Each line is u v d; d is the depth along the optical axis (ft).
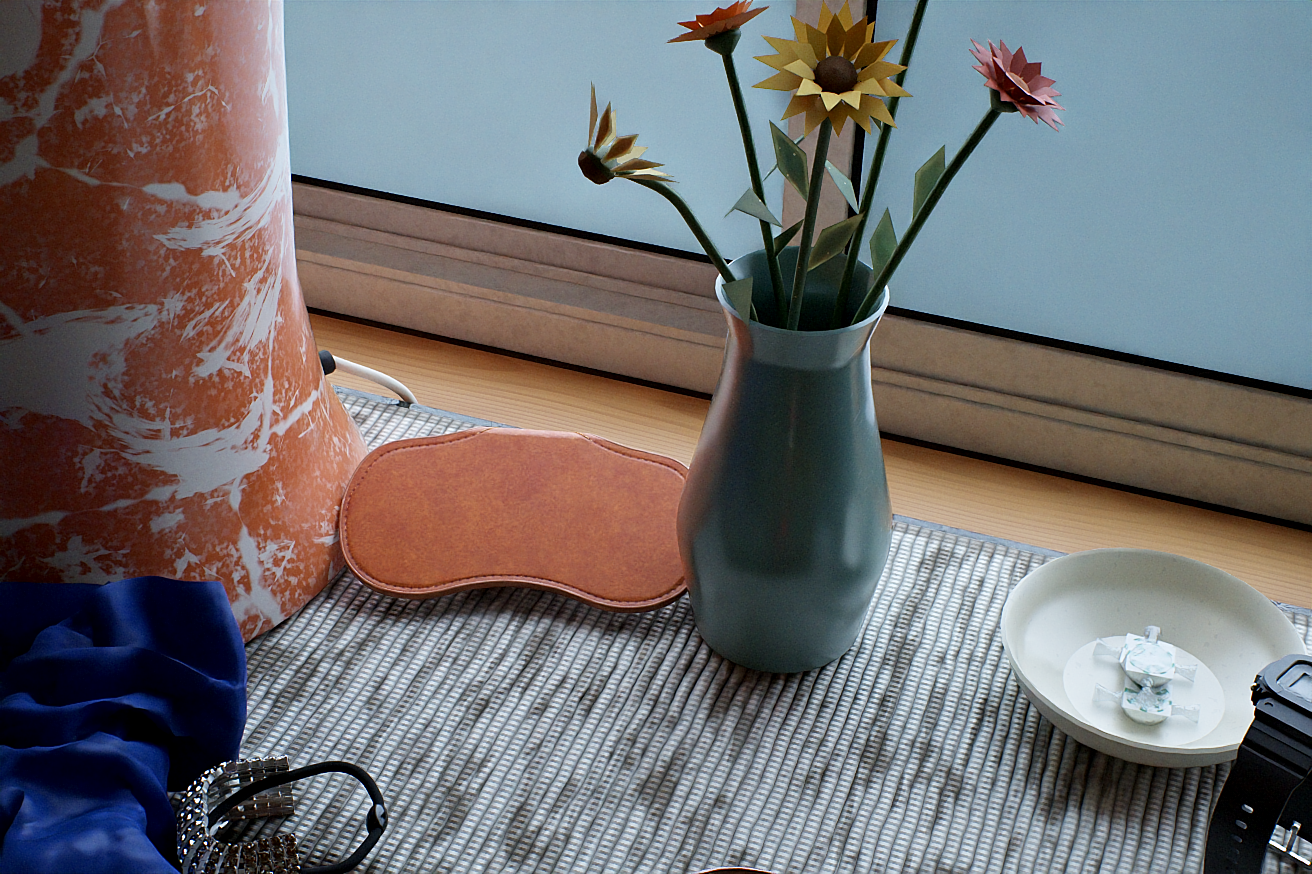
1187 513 3.094
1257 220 2.857
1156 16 2.737
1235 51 2.725
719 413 2.363
